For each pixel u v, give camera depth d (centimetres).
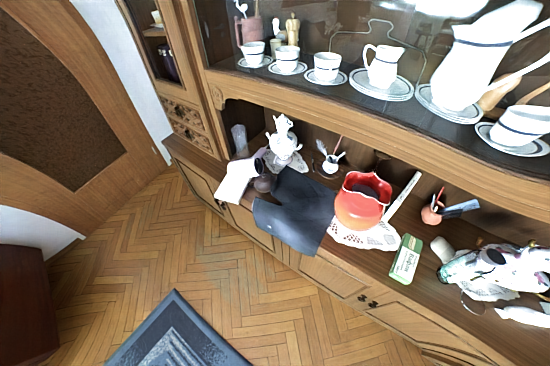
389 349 87.0
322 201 78.7
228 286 115.7
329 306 105.7
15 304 80.8
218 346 92.4
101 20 93.8
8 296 81.7
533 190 27.2
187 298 110.3
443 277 53.1
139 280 116.3
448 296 51.7
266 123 109.2
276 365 86.5
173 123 104.4
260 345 93.5
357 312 102.0
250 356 89.7
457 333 50.4
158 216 150.1
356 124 42.8
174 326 98.4
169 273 120.5
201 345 92.3
